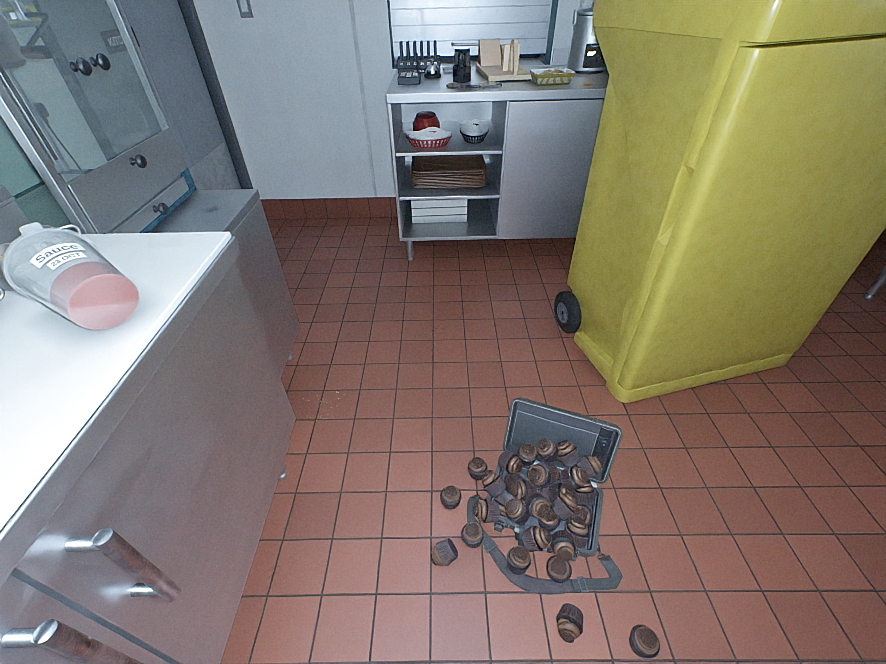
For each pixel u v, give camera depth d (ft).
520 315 6.894
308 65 7.825
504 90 6.237
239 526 3.114
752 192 3.761
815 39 3.240
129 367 1.979
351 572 3.973
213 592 2.760
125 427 2.024
